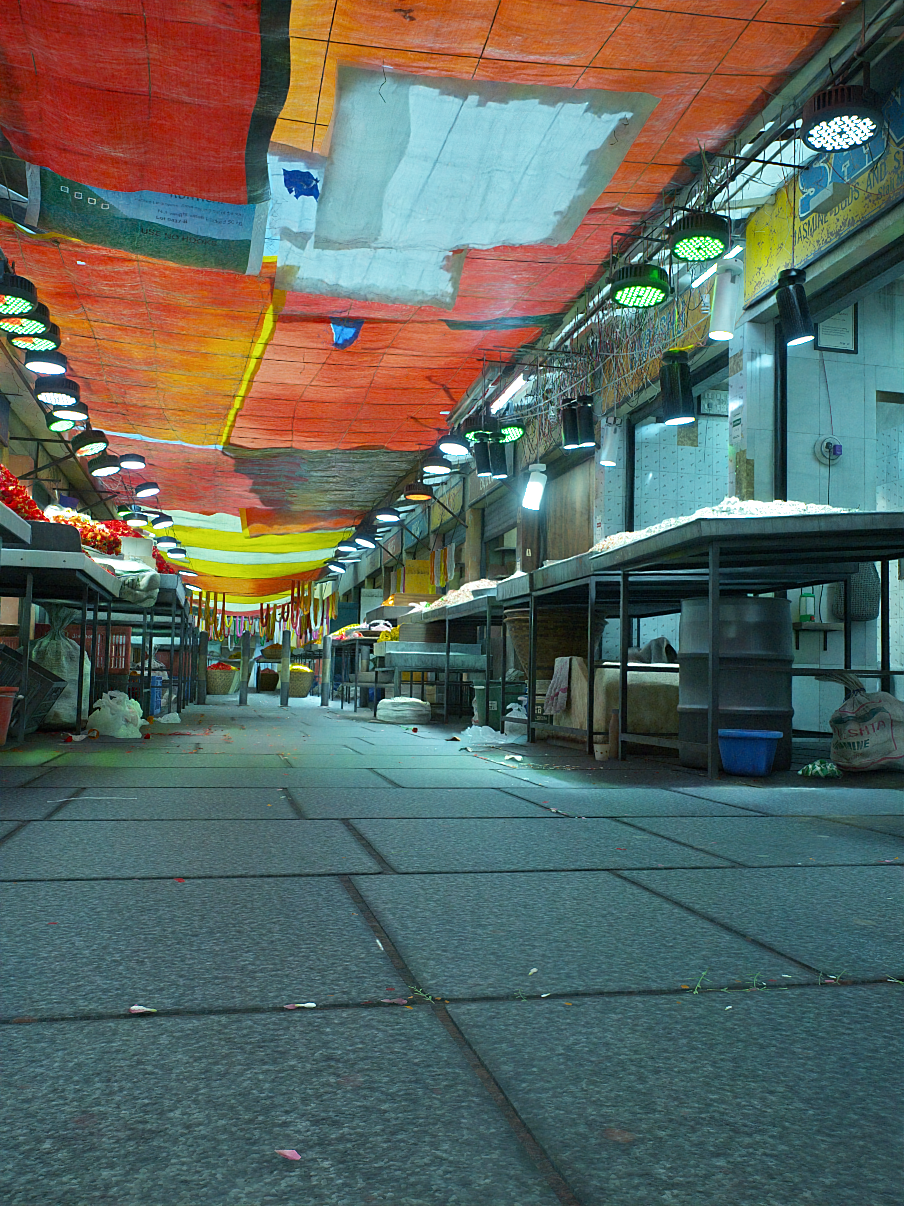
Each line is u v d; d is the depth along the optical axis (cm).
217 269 599.9
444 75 407.6
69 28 378.8
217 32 380.4
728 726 368.7
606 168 468.4
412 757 394.9
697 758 375.4
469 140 445.1
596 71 407.9
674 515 832.0
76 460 1091.8
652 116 438.9
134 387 857.1
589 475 1060.0
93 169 469.9
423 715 718.5
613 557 412.0
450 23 373.7
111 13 371.7
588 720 440.2
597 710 456.1
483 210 491.8
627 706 452.2
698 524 331.4
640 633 818.7
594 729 459.1
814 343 611.6
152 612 671.1
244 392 853.3
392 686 965.6
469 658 775.1
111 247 541.4
